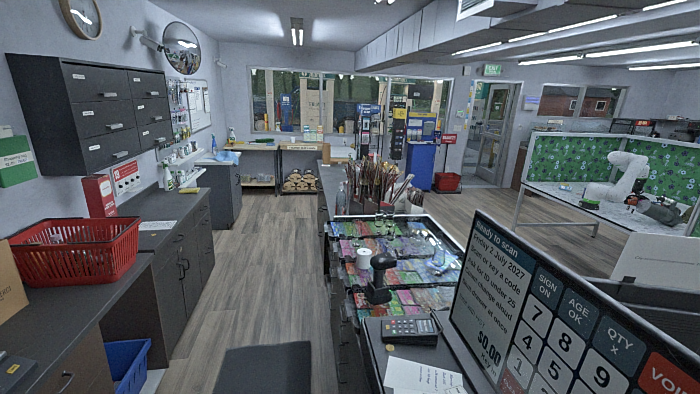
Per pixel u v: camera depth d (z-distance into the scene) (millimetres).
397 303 1350
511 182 6705
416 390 848
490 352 828
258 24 3465
